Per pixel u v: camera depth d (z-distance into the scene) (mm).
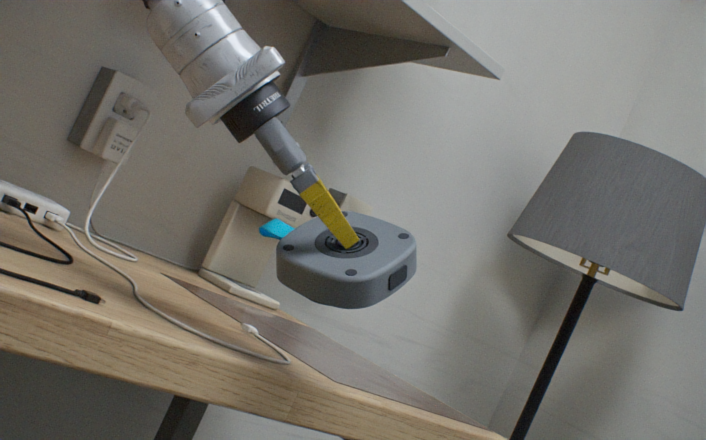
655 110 2056
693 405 1780
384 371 1225
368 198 1643
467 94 1736
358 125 1582
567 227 1621
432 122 1696
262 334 1019
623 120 2090
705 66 2011
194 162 1391
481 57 1274
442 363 1902
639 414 1844
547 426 1968
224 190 1439
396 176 1673
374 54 1356
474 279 1897
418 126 1676
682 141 1987
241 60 778
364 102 1577
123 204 1333
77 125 1243
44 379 1326
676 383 1816
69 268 855
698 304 1841
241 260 1401
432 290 1821
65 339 673
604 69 1992
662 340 1865
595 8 1916
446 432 999
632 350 1900
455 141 1749
